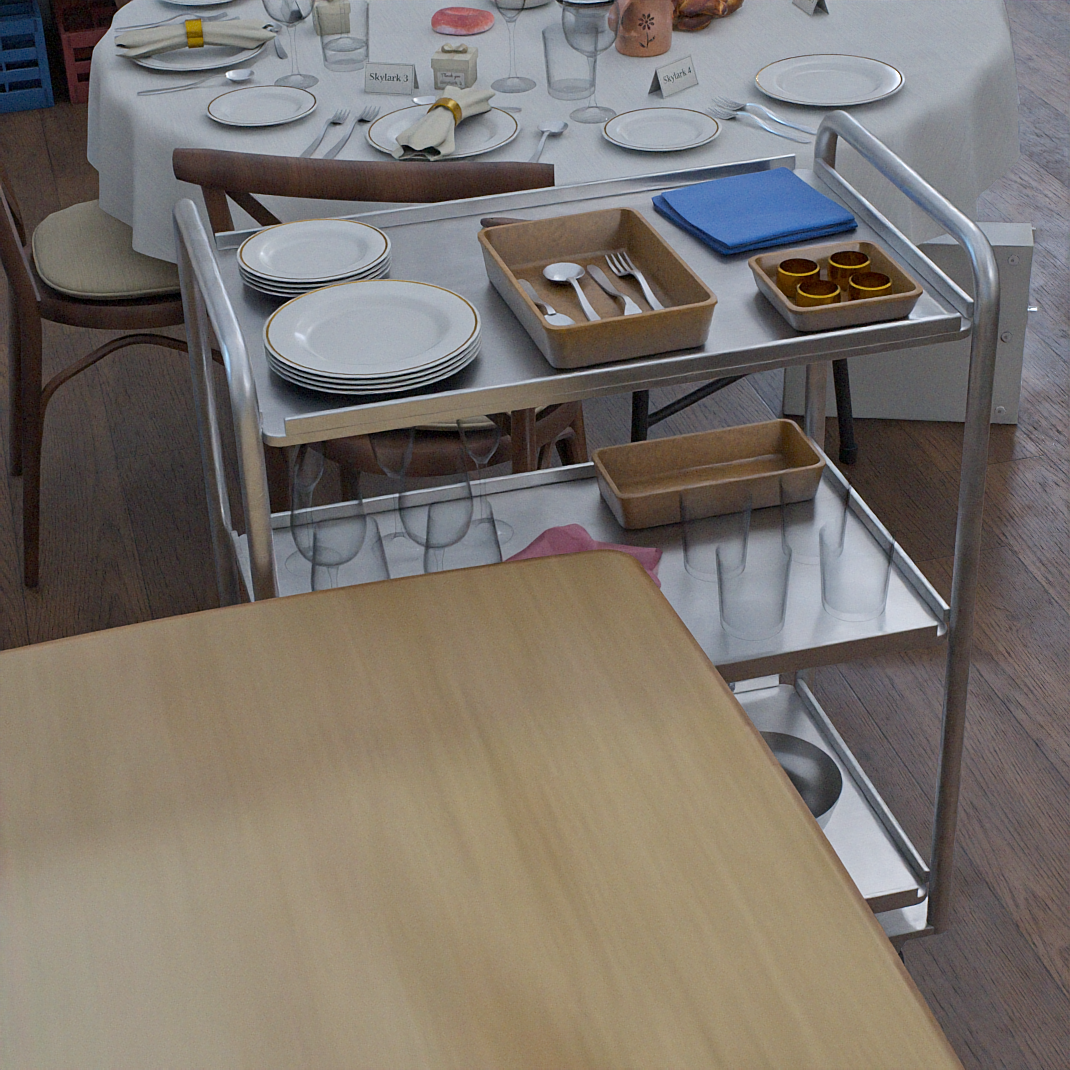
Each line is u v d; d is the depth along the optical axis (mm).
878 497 3617
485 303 2217
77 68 5381
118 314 3308
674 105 3069
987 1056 2527
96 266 3352
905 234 3007
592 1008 1556
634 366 2044
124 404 4026
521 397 2031
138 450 3872
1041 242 4456
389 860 1706
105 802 1785
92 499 3730
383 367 2037
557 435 3038
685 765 1793
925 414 3825
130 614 3415
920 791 2950
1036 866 2808
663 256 2200
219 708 1891
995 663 3197
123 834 1749
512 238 2261
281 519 2544
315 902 1668
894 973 1573
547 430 2948
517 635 1967
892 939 2506
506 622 1986
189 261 2339
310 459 3816
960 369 3770
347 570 2464
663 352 2099
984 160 3241
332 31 3399
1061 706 3100
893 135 2966
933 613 2337
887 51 3220
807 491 2536
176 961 1618
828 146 2455
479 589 2035
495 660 1935
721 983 1572
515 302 2158
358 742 1840
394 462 2885
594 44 3307
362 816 1755
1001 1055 2528
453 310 2134
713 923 1627
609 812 1745
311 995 1581
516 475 2595
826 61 3154
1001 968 2651
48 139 5219
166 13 3533
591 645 1948
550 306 2158
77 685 1931
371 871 1696
